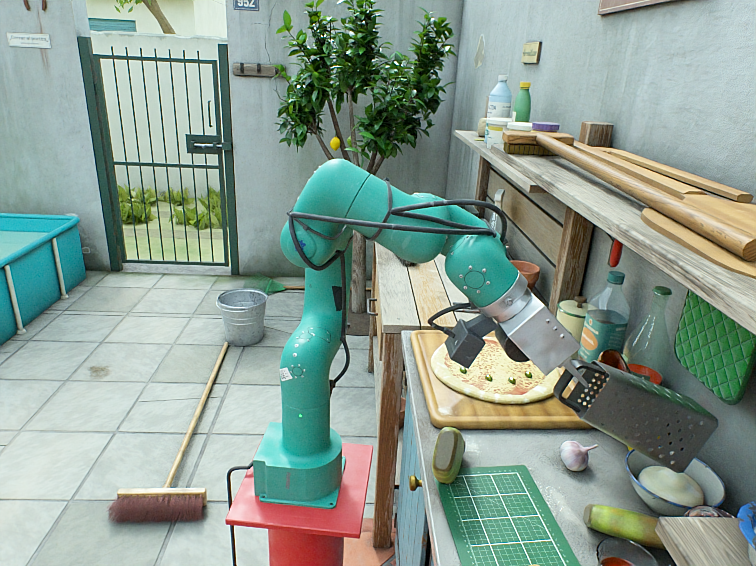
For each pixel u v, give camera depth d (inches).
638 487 35.44
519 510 35.53
